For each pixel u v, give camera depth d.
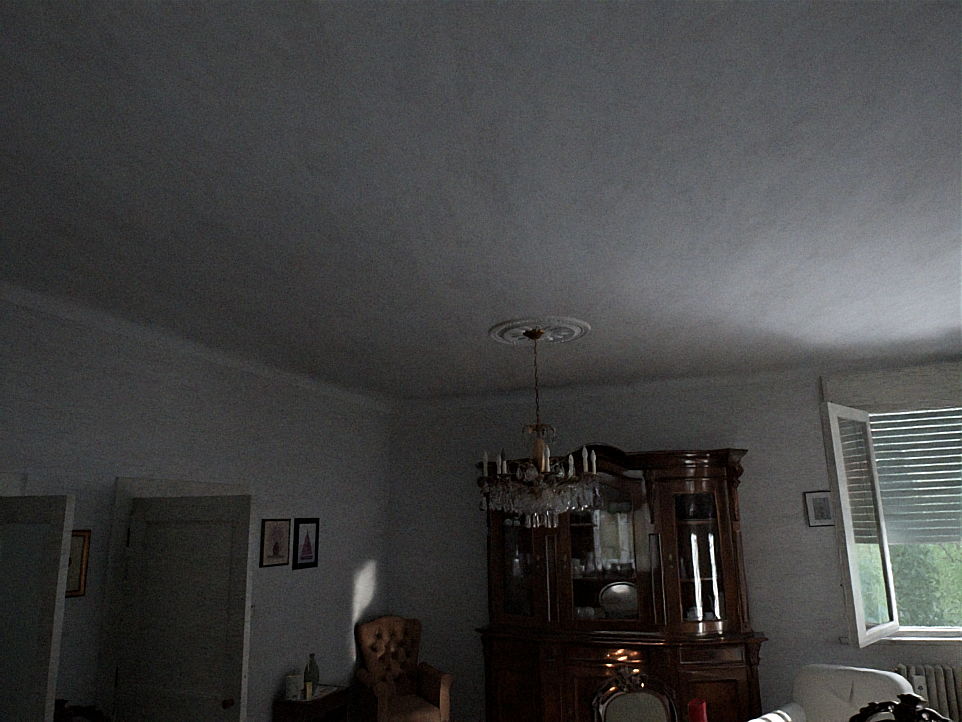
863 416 5.039
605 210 2.566
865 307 3.862
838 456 4.537
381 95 1.834
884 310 3.928
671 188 2.399
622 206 2.535
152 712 3.310
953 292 3.614
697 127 2.017
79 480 3.388
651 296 3.596
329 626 5.332
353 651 5.617
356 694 5.584
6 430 3.052
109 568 3.478
